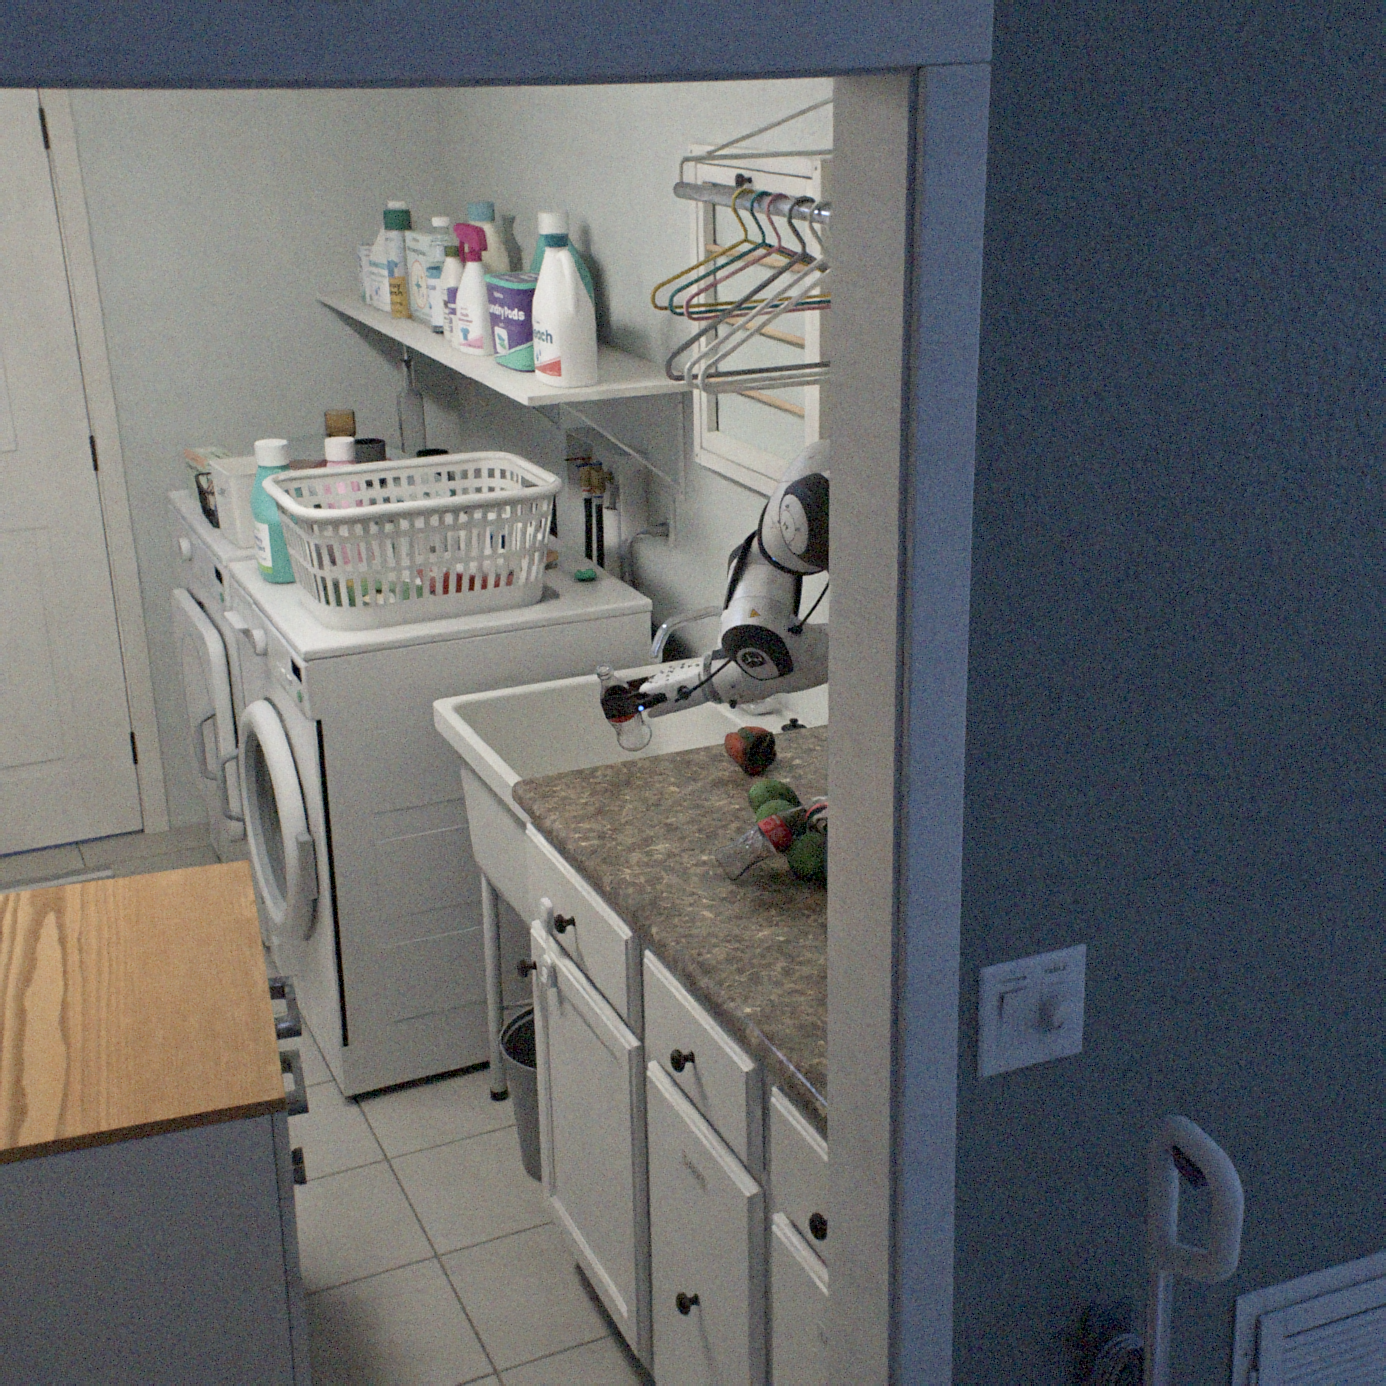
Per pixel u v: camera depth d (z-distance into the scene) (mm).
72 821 5112
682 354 3761
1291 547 1731
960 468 1538
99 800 5125
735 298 3485
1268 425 1677
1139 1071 1848
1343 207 1640
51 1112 2416
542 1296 3289
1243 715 1768
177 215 4770
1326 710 1809
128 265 4757
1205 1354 2004
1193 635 1714
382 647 3604
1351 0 1580
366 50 1249
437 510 3611
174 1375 2510
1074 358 1570
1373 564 1778
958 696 1606
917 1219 1763
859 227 1532
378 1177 3632
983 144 1460
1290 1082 1940
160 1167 2411
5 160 4586
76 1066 2519
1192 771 1762
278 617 3737
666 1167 2678
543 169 4314
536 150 4336
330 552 4105
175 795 5203
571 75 1312
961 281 1487
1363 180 1640
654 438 3961
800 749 3196
